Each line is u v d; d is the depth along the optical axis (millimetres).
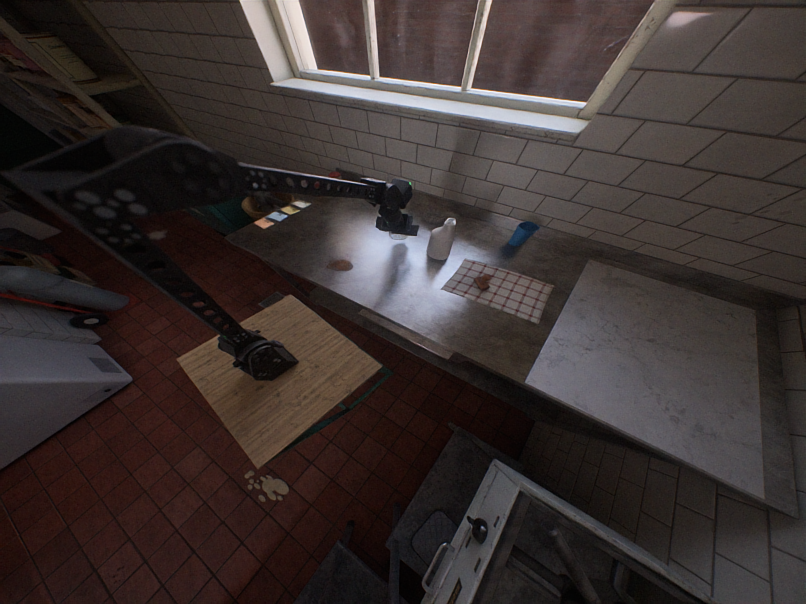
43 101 1426
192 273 1880
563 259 757
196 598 880
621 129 485
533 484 516
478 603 361
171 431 1213
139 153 159
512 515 423
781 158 416
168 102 1276
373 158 892
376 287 700
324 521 1001
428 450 1147
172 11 771
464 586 399
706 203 520
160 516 1018
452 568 451
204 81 989
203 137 1427
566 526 409
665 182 524
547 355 564
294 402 508
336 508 1025
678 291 671
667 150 478
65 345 1291
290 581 902
